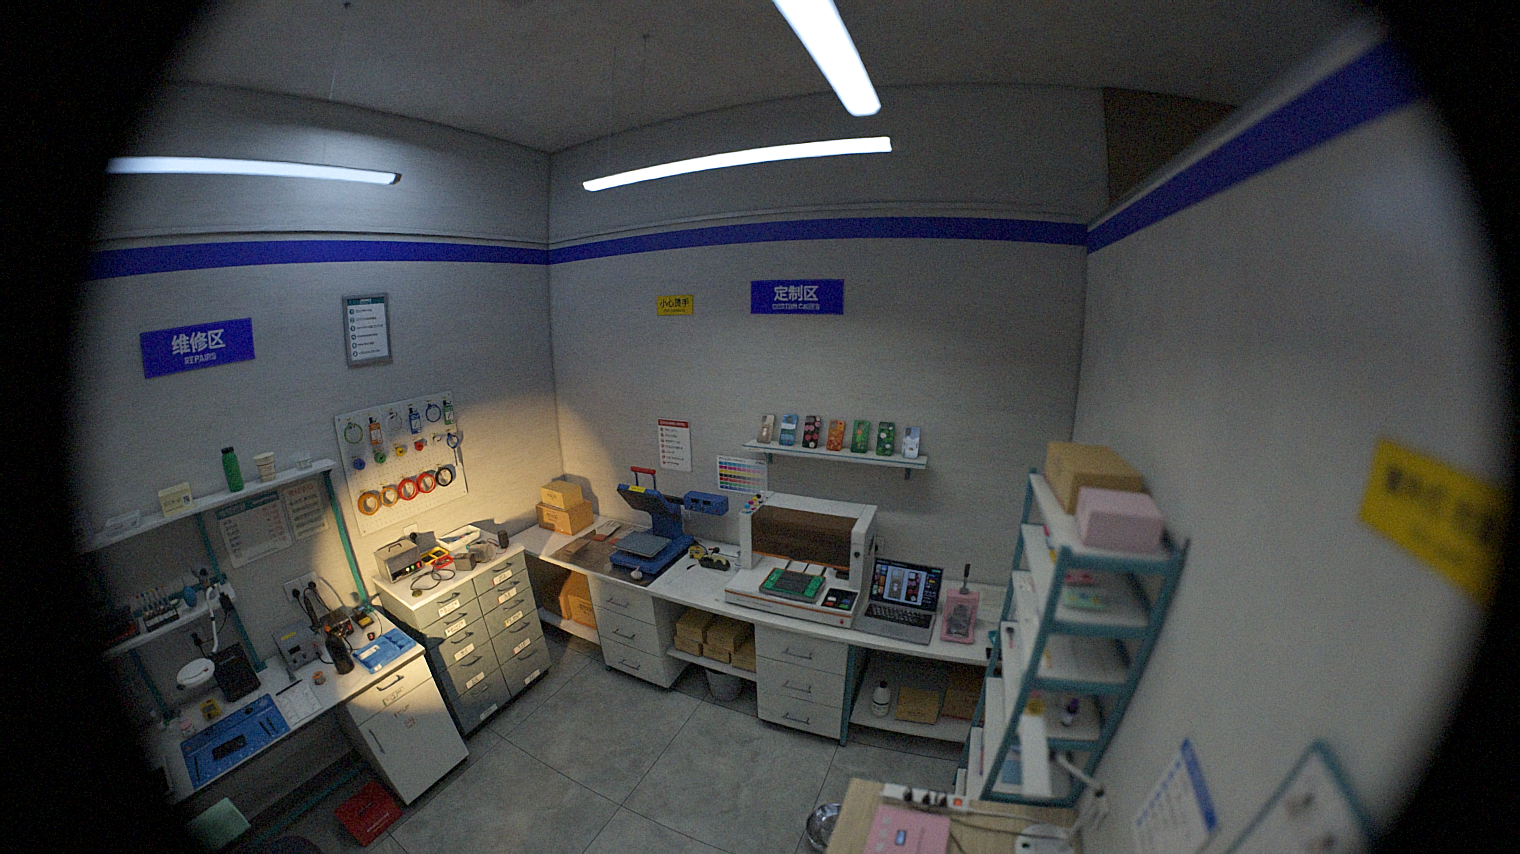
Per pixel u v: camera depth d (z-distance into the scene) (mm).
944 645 1822
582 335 2798
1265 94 460
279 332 1311
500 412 2566
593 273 2671
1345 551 354
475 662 1943
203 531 995
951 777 1857
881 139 1233
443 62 1295
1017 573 1496
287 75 952
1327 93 317
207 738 731
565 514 2716
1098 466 1120
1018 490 2118
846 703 2021
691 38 1471
